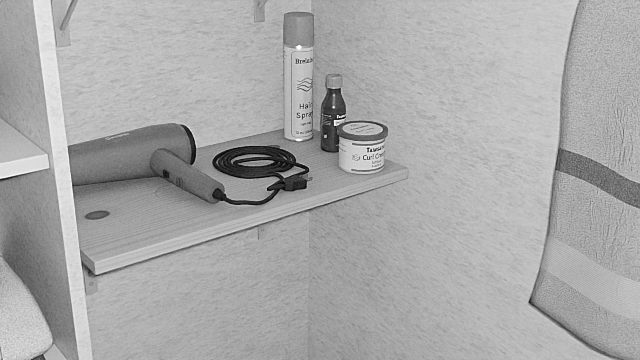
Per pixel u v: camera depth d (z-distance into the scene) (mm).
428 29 1209
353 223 1481
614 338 922
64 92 1184
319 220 1571
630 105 837
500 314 1227
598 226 910
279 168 1256
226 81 1365
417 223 1335
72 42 1168
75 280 930
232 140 1408
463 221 1245
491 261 1216
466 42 1154
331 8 1386
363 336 1541
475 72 1153
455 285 1294
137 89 1260
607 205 892
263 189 1194
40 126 874
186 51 1296
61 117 855
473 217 1225
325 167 1287
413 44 1243
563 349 1141
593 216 915
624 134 851
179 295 1448
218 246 1471
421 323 1388
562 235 964
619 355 925
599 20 847
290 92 1374
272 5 1376
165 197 1160
